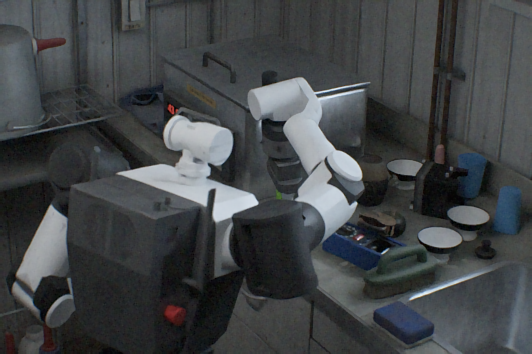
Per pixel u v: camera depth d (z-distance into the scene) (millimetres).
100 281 1808
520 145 2540
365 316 2108
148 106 3057
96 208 1865
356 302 2156
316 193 1906
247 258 1800
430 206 2504
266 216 1739
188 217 1766
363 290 2189
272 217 1736
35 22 2872
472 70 2627
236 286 1906
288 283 1758
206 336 1902
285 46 2865
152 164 2793
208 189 1885
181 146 1890
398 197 2606
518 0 2437
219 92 2547
